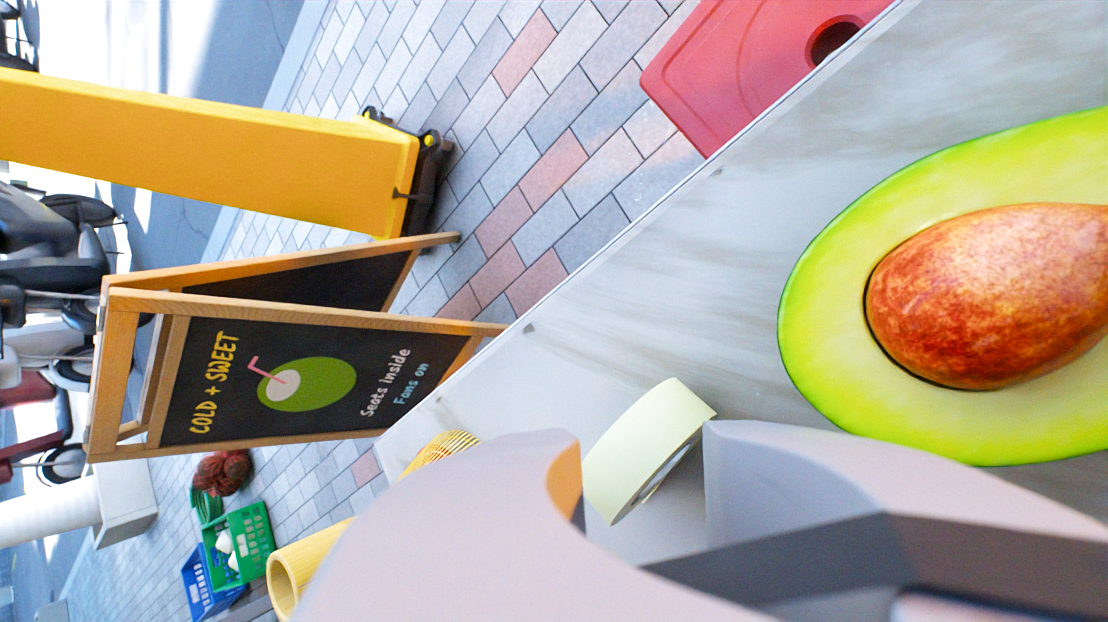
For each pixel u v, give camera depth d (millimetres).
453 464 73
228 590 2530
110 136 853
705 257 180
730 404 178
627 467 145
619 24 994
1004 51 127
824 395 116
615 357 207
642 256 196
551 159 1128
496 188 1243
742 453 78
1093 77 118
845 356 115
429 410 291
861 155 147
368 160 1190
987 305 91
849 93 148
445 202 1370
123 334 693
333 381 991
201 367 808
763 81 427
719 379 180
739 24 435
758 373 171
